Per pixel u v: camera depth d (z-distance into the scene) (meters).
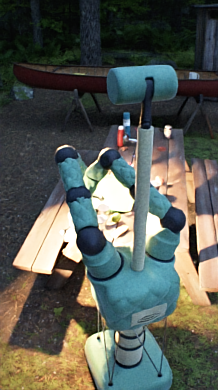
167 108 6.217
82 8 7.025
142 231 1.253
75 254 2.314
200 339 2.146
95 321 2.313
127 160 2.775
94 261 1.294
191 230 3.164
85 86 4.961
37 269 2.187
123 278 1.339
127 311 1.302
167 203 1.376
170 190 2.381
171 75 0.967
